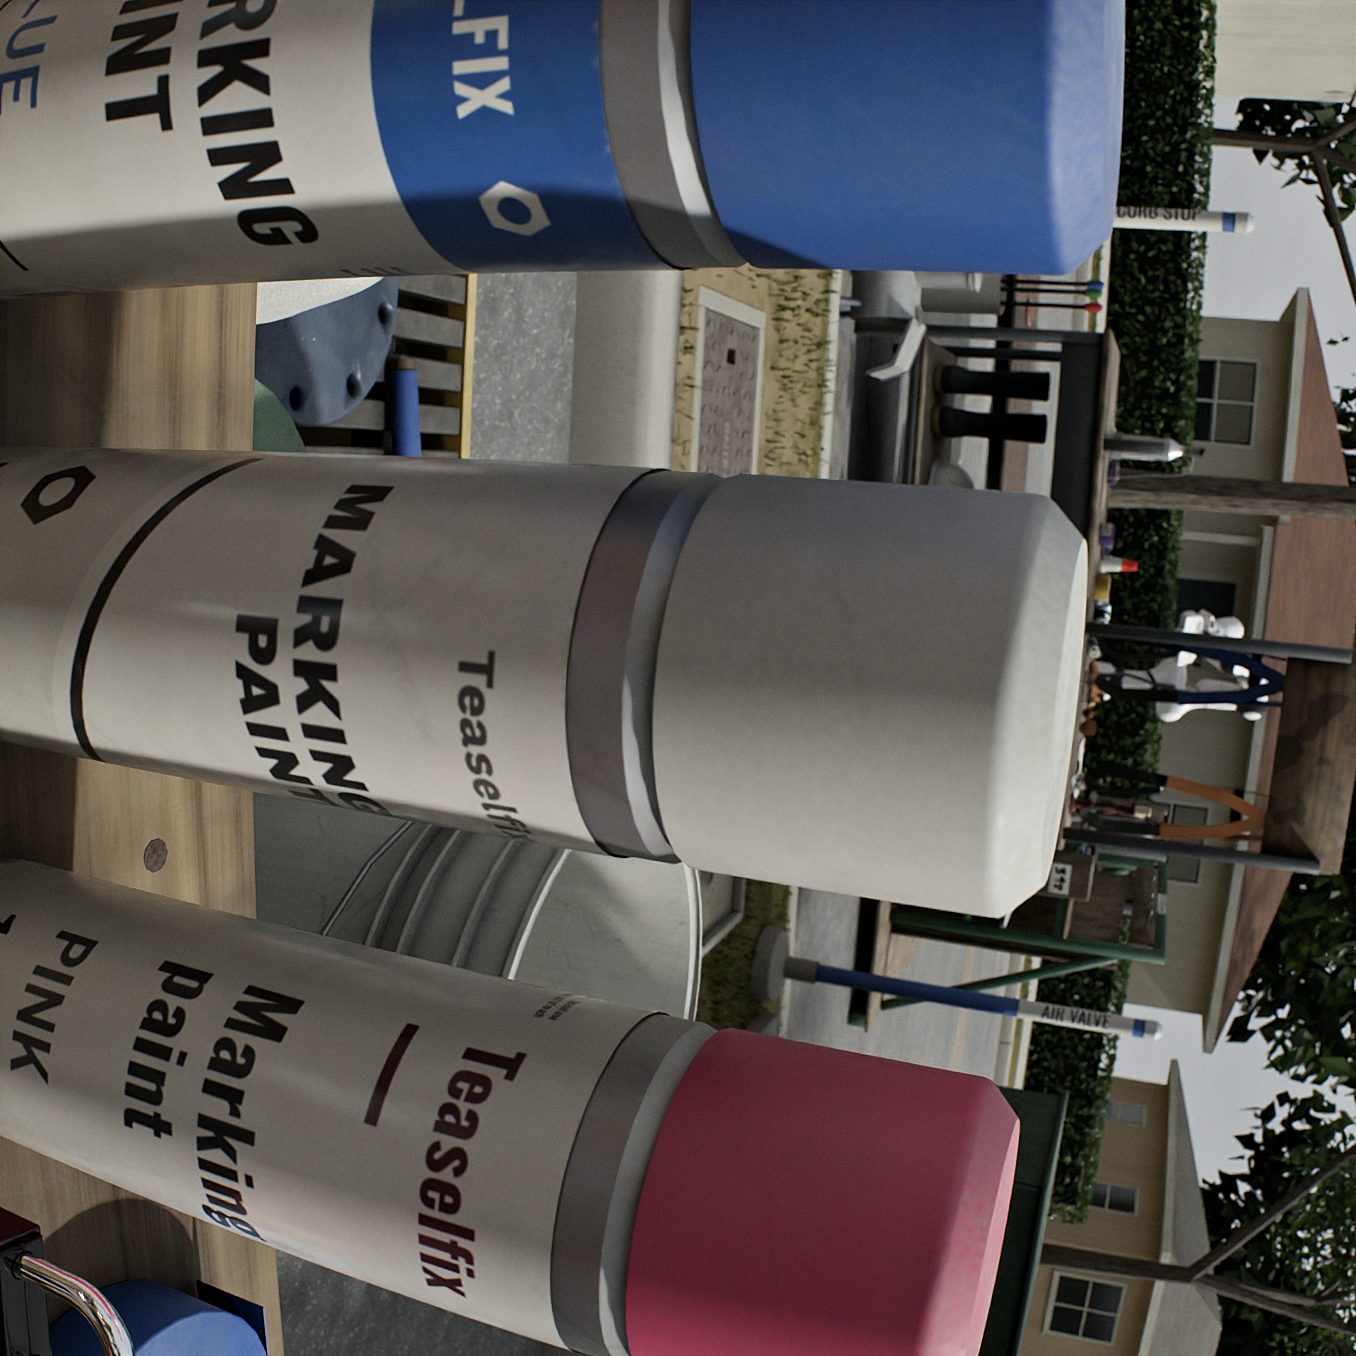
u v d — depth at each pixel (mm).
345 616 203
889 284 3683
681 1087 216
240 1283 414
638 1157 209
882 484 199
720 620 182
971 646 170
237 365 369
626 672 186
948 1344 188
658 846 203
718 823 190
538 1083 220
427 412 1129
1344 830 3950
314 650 205
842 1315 190
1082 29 153
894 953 5856
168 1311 343
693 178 182
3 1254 252
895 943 5846
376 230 207
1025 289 4313
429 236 206
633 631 186
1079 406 4041
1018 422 4454
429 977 248
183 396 349
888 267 195
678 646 183
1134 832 4267
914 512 185
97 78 205
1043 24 151
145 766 243
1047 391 4518
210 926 265
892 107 163
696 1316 199
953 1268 189
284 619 207
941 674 170
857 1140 203
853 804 179
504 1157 213
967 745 169
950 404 4754
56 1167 331
